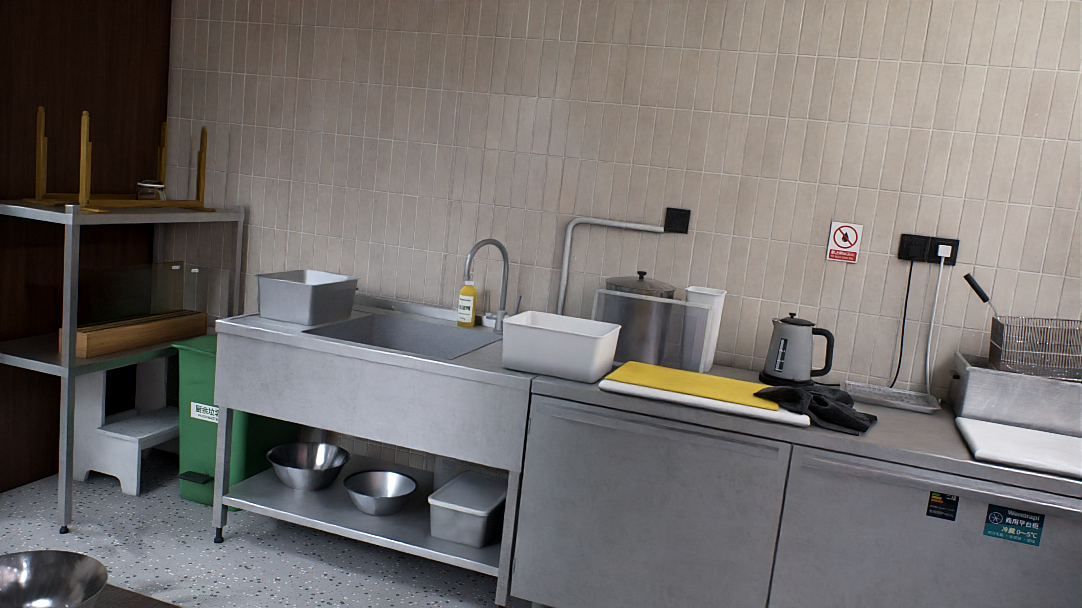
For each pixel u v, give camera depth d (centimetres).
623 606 255.4
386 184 346.0
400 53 338.1
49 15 315.0
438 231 340.9
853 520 231.6
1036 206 273.5
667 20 304.0
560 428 255.8
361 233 352.0
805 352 280.8
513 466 262.4
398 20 336.7
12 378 322.9
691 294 289.8
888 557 229.7
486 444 264.5
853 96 287.1
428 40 333.6
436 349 328.2
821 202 293.9
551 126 321.5
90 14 331.6
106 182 350.9
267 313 303.8
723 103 300.7
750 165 300.1
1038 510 213.8
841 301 295.2
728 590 244.7
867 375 295.2
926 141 281.5
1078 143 267.9
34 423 335.2
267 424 338.8
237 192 369.1
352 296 321.7
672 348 315.8
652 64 307.1
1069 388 248.6
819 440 231.4
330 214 355.9
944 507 223.8
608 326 280.4
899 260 287.9
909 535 227.4
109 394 369.3
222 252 375.1
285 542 310.8
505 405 261.1
